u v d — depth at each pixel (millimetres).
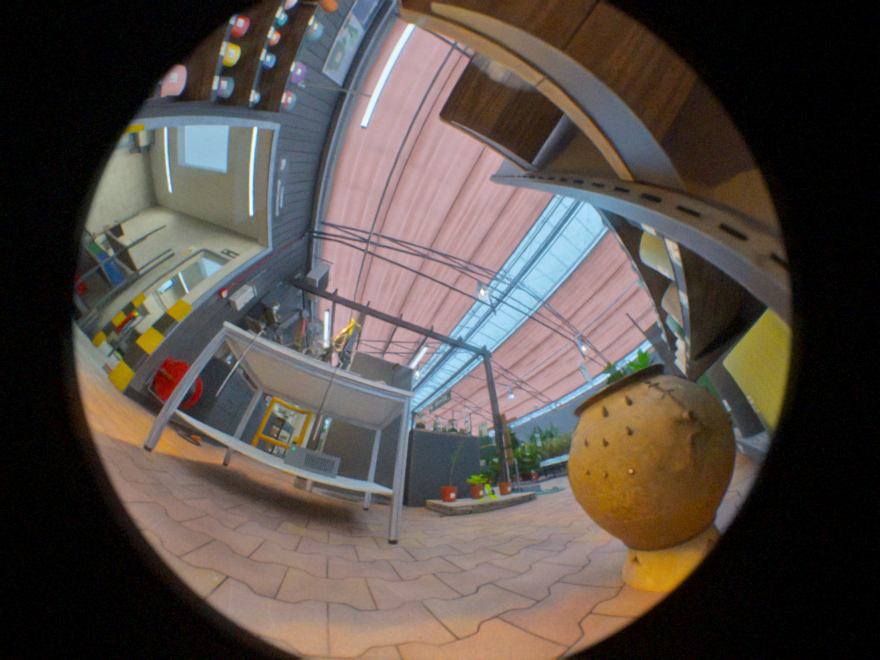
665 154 56
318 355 4904
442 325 7229
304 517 495
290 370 912
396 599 143
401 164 2821
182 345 871
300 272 3088
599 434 244
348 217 3276
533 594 123
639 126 56
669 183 75
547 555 266
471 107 294
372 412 1252
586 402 332
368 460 1524
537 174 342
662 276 530
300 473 526
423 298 5834
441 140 2623
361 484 787
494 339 8887
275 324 895
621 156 106
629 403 224
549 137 331
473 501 1273
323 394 1103
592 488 197
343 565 235
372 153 2499
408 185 3147
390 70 848
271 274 2182
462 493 1617
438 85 1792
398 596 153
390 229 3802
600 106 69
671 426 131
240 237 2389
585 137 208
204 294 1063
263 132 952
